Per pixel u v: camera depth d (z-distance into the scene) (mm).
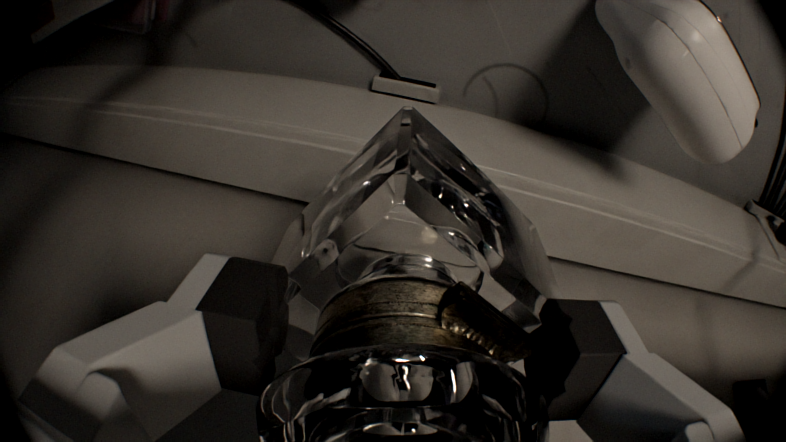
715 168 265
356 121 244
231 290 54
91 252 213
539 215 230
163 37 274
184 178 285
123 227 236
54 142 258
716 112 128
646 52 134
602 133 276
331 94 268
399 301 60
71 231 221
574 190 227
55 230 217
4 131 261
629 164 272
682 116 143
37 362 143
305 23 259
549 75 256
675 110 144
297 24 260
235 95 252
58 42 275
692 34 114
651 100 157
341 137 230
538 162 243
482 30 244
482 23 240
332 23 251
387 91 278
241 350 52
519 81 264
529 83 264
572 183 232
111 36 273
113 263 212
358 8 247
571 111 271
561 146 267
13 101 234
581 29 226
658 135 264
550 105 272
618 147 281
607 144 282
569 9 219
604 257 244
